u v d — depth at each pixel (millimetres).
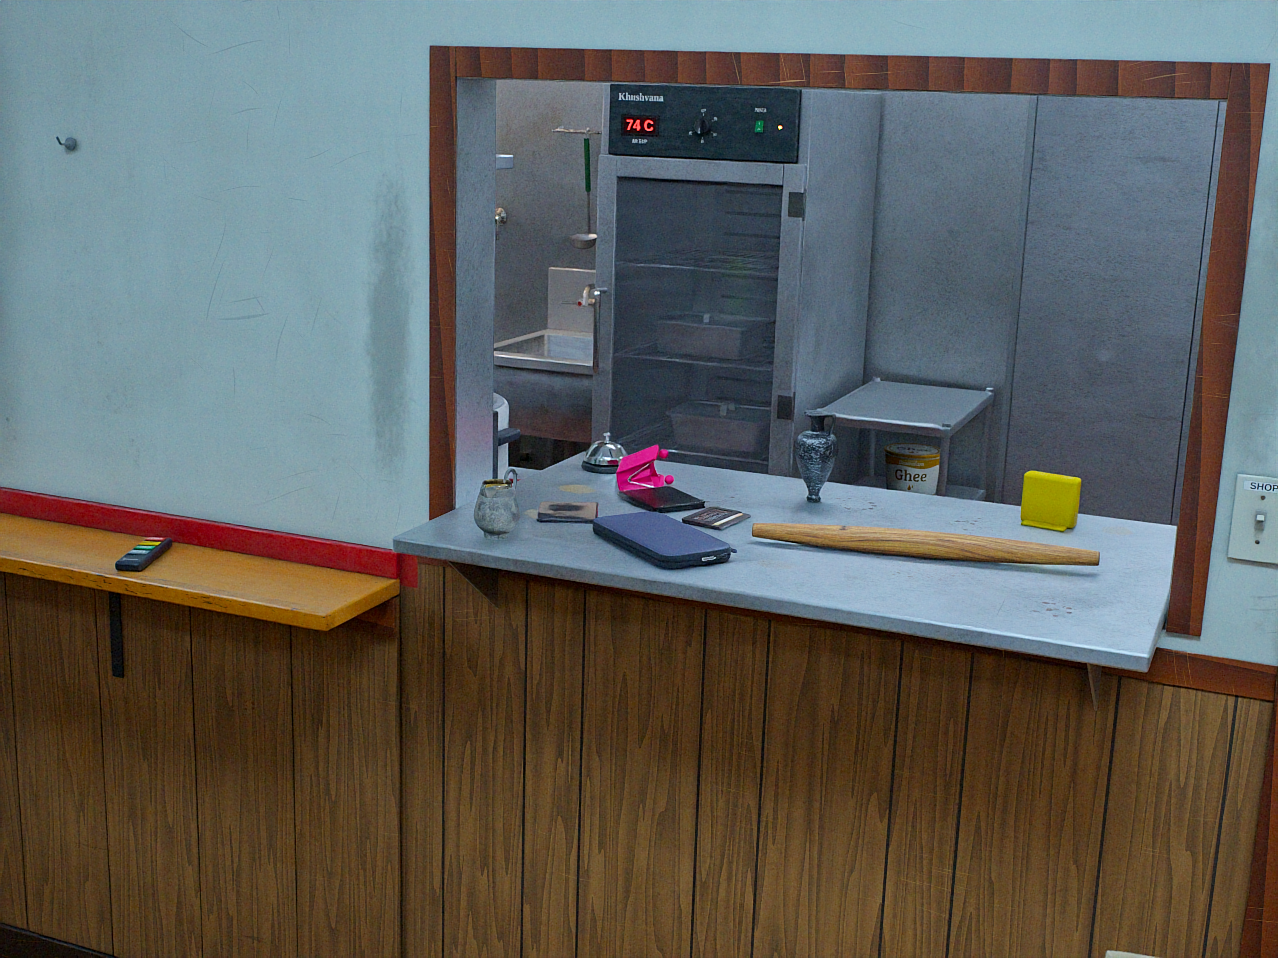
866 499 2685
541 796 2602
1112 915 2259
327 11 2459
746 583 2199
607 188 4667
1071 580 2262
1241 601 2100
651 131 4574
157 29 2590
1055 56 2051
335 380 2593
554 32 2318
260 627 2741
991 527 2532
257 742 2797
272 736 2781
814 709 2376
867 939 2420
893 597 2158
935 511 2621
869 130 4987
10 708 3021
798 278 4498
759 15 2193
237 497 2722
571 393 5116
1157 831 2208
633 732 2508
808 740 2391
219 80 2563
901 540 2338
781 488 2742
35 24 2685
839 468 5148
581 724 2542
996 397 5152
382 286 2521
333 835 2772
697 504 2587
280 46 2505
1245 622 2103
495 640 2575
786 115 4410
